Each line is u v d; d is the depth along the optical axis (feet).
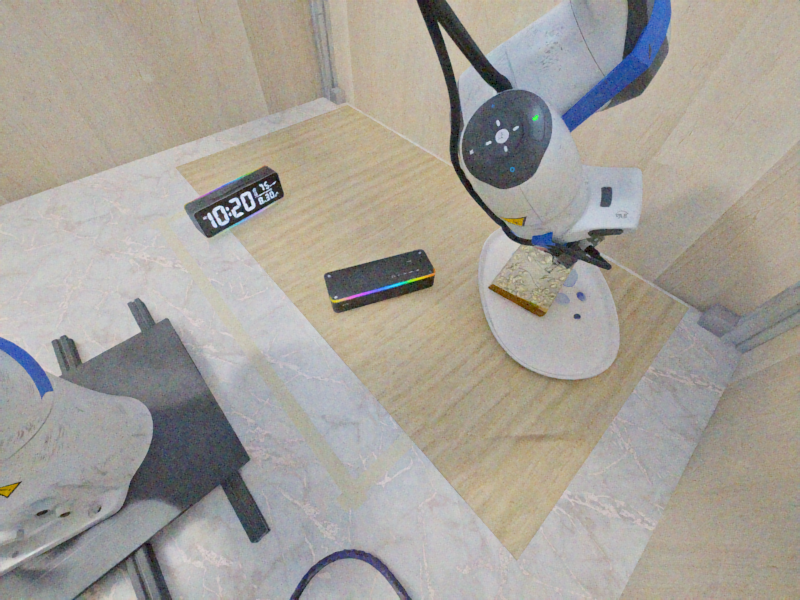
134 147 2.783
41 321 1.880
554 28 0.868
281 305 1.989
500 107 0.811
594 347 1.836
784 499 0.980
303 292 2.039
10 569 1.172
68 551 1.213
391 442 1.547
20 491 1.065
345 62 3.258
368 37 2.862
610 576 1.278
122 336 1.837
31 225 2.338
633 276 2.189
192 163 2.821
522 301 1.951
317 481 1.444
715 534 1.094
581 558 1.309
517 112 0.791
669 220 1.906
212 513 1.365
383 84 3.032
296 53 3.191
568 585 1.259
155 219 2.407
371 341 1.850
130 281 2.066
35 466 1.059
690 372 1.799
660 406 1.682
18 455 1.000
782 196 1.515
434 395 1.676
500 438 1.561
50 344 1.797
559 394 1.696
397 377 1.728
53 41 2.151
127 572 1.248
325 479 1.449
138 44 2.425
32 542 1.202
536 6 1.830
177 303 1.978
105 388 1.575
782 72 1.328
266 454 1.502
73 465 1.138
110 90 2.473
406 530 1.348
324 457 1.501
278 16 2.907
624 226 1.061
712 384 1.760
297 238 2.317
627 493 1.447
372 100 3.262
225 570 1.259
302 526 1.347
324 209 2.509
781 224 1.567
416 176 2.794
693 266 1.941
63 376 1.604
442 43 0.670
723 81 1.461
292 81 3.326
